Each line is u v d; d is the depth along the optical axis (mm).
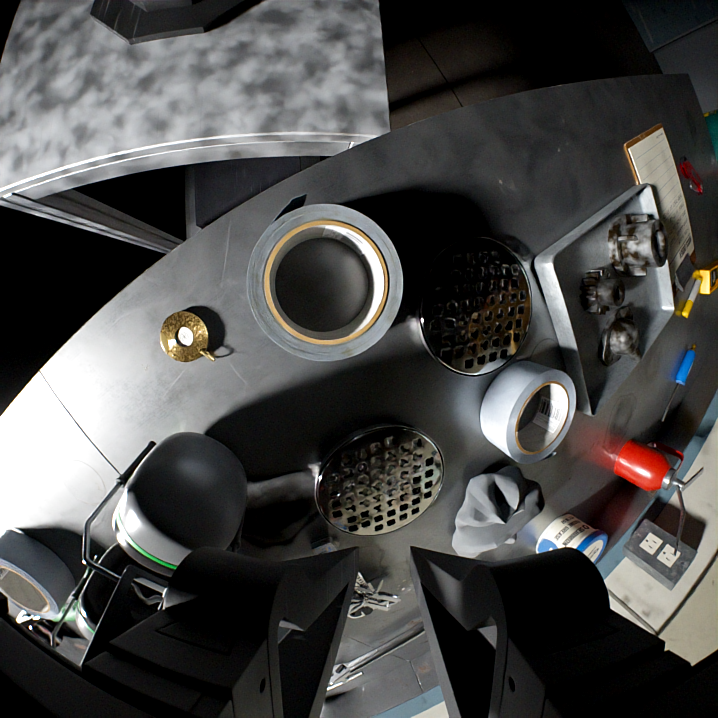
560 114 269
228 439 228
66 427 178
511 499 292
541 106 259
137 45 155
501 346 277
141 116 180
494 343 289
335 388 248
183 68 180
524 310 279
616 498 461
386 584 315
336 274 231
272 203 206
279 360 230
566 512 409
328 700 354
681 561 267
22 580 152
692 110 391
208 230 195
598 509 453
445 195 246
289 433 243
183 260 194
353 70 228
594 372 350
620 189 320
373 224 189
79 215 276
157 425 207
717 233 486
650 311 381
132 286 184
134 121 178
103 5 119
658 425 480
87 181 206
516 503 288
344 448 247
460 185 248
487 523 288
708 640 156
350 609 288
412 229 243
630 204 326
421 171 235
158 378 202
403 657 377
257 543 252
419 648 382
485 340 269
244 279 211
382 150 222
